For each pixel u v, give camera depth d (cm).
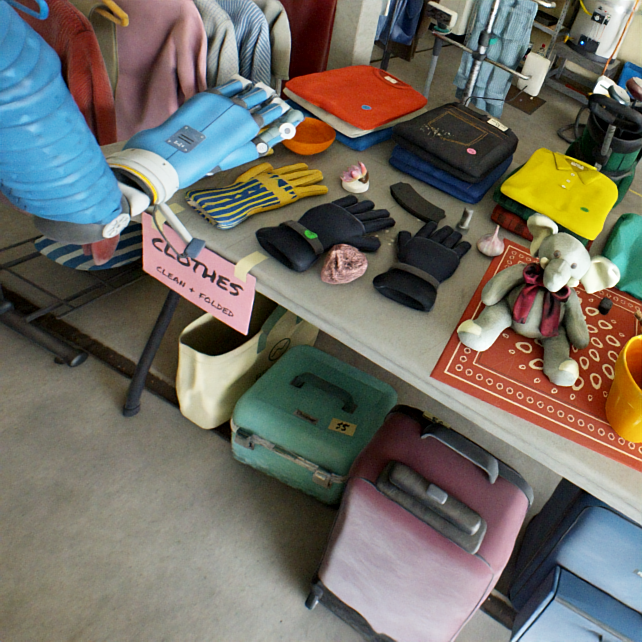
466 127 120.3
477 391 70.7
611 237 118.7
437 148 107.9
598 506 83.9
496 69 180.2
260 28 121.9
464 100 179.5
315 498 109.7
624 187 190.0
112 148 84.1
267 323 109.0
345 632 95.8
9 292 126.3
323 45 157.6
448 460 83.4
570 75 489.4
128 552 94.4
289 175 92.4
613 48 424.7
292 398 108.2
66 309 126.7
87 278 135.4
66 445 104.3
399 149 111.5
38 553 90.6
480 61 171.2
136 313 132.0
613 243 111.8
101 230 59.0
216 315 79.4
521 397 72.7
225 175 88.8
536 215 82.3
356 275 77.9
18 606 84.8
